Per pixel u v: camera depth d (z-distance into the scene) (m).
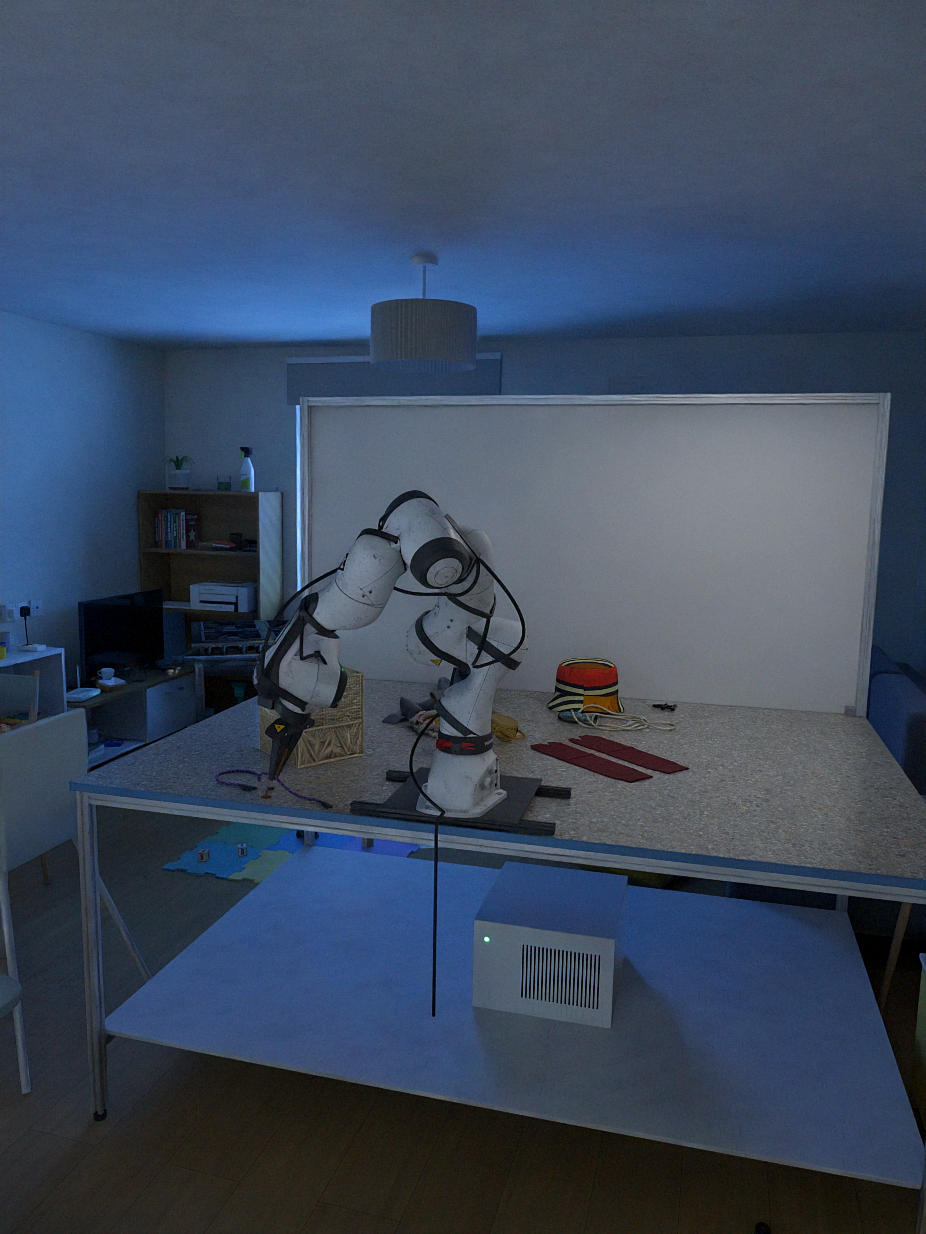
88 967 2.182
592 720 2.665
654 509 2.959
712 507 2.912
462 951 2.638
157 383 5.611
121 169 2.363
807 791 2.133
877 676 3.656
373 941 2.687
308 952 2.617
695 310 4.101
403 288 3.751
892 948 2.705
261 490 5.579
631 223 2.774
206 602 5.468
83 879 2.149
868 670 2.825
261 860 3.785
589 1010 2.276
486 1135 2.211
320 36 1.642
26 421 4.575
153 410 5.587
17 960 2.977
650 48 1.665
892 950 2.705
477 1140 2.194
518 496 3.068
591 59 1.713
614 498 2.988
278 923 2.787
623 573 3.011
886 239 2.890
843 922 2.852
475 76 1.794
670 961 2.600
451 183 2.436
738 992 2.444
